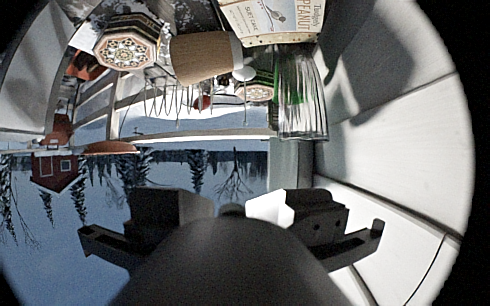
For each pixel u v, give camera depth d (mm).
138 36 130
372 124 107
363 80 109
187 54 176
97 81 1169
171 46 167
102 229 57
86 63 702
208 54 181
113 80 930
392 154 78
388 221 72
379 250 73
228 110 1312
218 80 397
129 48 150
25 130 198
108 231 57
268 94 379
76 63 660
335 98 198
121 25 105
